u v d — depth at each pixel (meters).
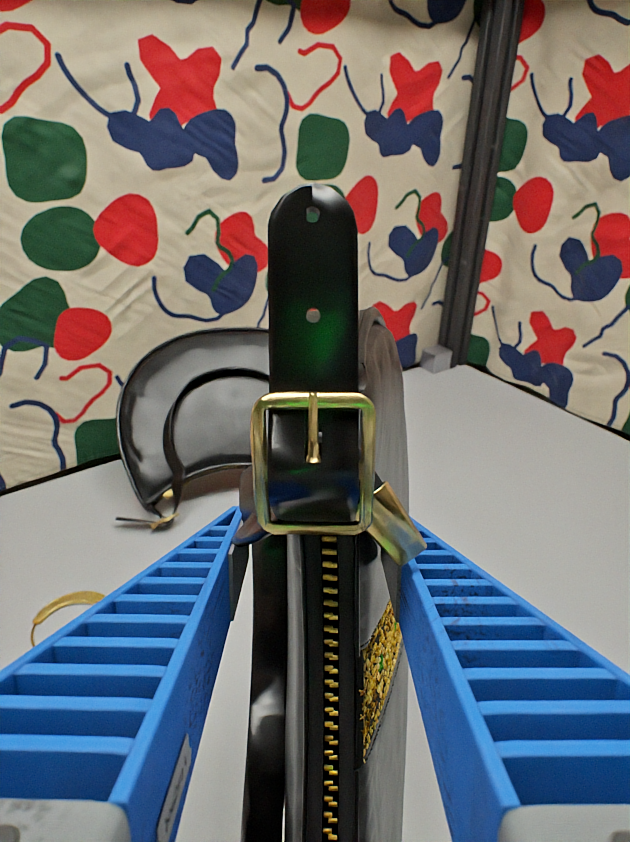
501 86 0.762
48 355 0.624
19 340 0.598
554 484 0.680
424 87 0.745
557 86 0.723
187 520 0.616
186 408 0.623
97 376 0.668
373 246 0.827
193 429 0.619
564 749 0.074
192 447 0.614
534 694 0.091
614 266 0.727
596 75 0.687
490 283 0.913
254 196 0.678
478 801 0.074
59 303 0.607
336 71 0.664
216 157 0.626
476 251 0.879
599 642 0.480
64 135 0.539
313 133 0.686
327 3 0.624
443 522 0.617
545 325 0.854
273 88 0.637
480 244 0.870
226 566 0.139
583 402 0.818
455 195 0.870
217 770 0.385
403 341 0.939
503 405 0.856
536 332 0.871
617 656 0.468
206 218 0.652
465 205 0.848
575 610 0.511
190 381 0.613
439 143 0.799
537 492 0.666
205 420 0.623
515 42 0.734
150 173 0.598
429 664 0.107
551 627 0.105
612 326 0.752
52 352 0.626
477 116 0.785
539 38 0.729
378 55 0.692
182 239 0.647
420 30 0.707
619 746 0.075
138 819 0.070
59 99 0.524
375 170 0.768
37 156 0.535
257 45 0.604
